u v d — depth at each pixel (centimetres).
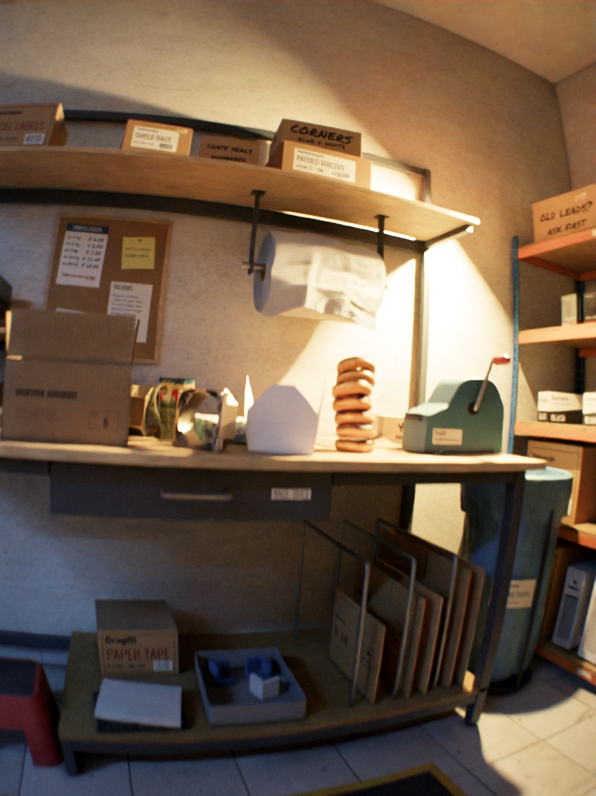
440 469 118.7
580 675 150.5
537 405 218.3
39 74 141.9
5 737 102.5
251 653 147.1
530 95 218.2
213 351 170.2
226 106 167.2
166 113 160.0
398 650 140.0
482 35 197.9
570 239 174.8
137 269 159.7
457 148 201.0
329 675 145.6
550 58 201.7
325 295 146.8
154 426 137.2
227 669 138.9
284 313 157.6
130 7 150.6
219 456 101.7
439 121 197.8
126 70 153.4
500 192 209.3
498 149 209.2
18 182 136.3
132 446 105.4
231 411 109.4
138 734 102.9
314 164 145.7
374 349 189.6
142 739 101.5
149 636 134.0
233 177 142.9
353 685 126.7
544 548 153.6
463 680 136.8
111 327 99.4
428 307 191.7
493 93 209.0
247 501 109.4
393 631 144.1
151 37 155.1
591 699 139.9
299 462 107.1
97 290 155.6
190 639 163.2
